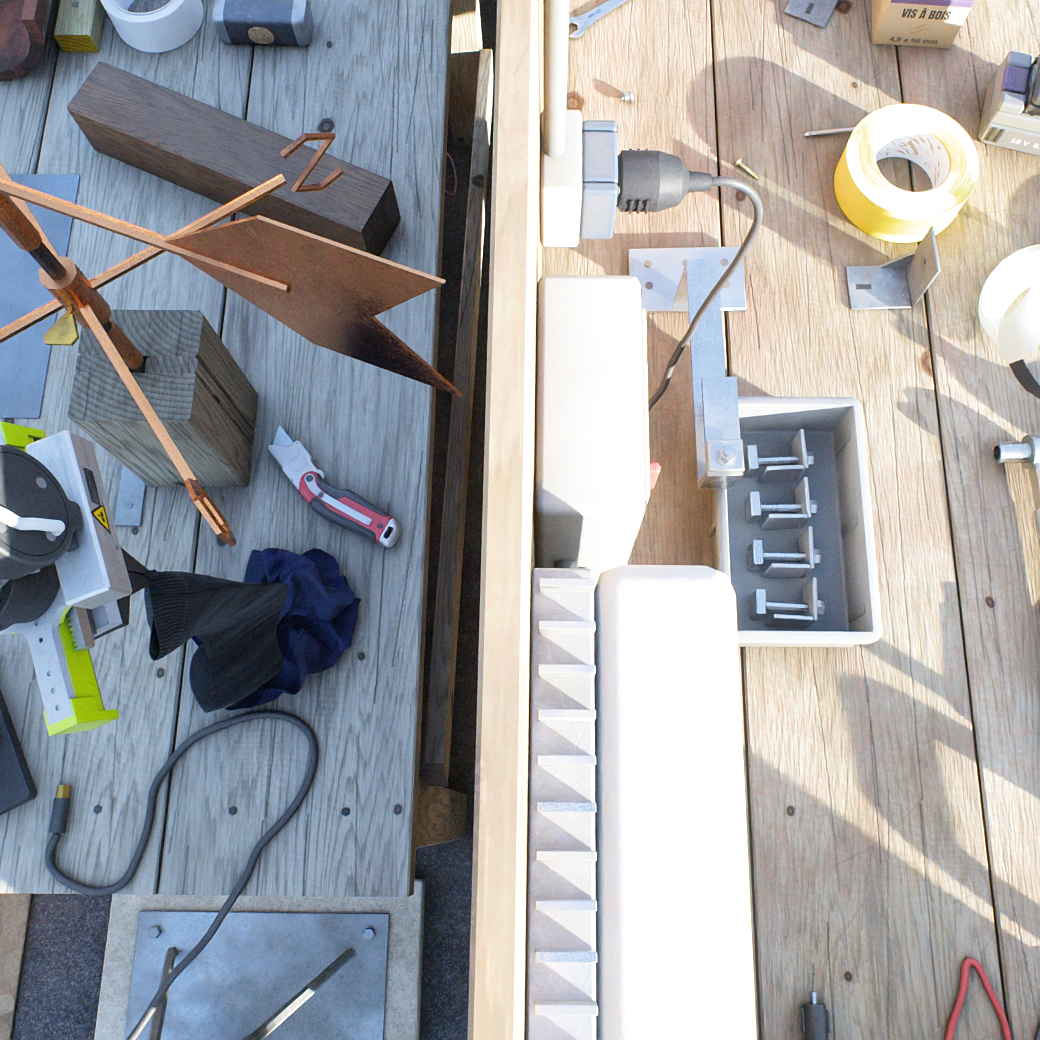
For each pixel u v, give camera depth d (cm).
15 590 53.6
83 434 99.4
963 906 87.7
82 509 51.8
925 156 108.0
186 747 90.1
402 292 51.5
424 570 96.3
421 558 95.8
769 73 113.3
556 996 42.7
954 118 111.6
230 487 97.8
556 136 69.2
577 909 42.6
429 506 99.9
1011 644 94.4
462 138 206.4
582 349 58.2
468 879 167.3
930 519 98.0
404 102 110.9
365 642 93.4
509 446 40.4
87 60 112.5
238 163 100.4
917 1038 84.7
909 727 92.2
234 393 93.1
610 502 55.5
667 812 44.9
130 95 102.8
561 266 106.1
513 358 41.6
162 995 83.8
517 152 44.5
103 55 112.7
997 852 89.0
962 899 87.9
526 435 40.7
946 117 105.9
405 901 161.6
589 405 57.2
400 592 94.8
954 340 103.6
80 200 107.3
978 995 85.6
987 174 109.5
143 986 157.4
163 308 103.5
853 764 91.2
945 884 88.2
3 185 57.6
